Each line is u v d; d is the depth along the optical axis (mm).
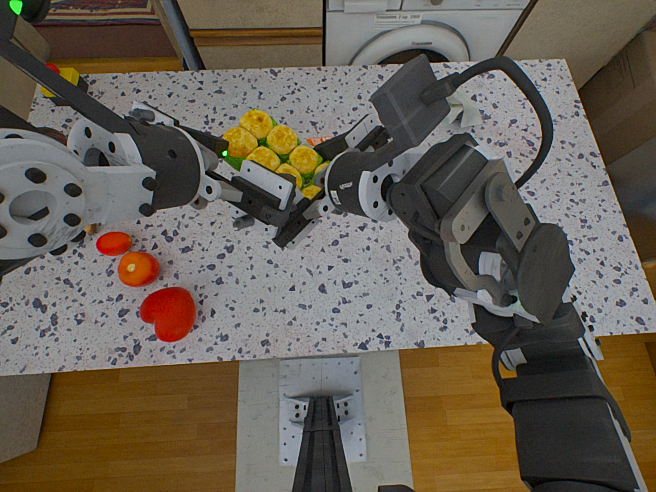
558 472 201
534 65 843
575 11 904
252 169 222
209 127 764
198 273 656
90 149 175
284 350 614
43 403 1168
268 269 661
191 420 1215
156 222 688
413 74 161
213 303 638
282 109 784
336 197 265
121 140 163
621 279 670
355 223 697
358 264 669
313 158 350
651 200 822
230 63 1020
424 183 187
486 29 964
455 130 776
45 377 1181
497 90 816
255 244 677
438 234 208
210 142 294
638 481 187
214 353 609
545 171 746
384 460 778
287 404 802
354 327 629
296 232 286
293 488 308
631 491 183
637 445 1220
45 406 1219
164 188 187
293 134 350
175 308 575
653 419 1249
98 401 1228
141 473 1160
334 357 848
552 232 210
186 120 769
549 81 828
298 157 346
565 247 222
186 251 669
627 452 202
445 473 1179
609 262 681
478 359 1303
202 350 611
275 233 232
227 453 1184
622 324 642
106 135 165
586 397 229
